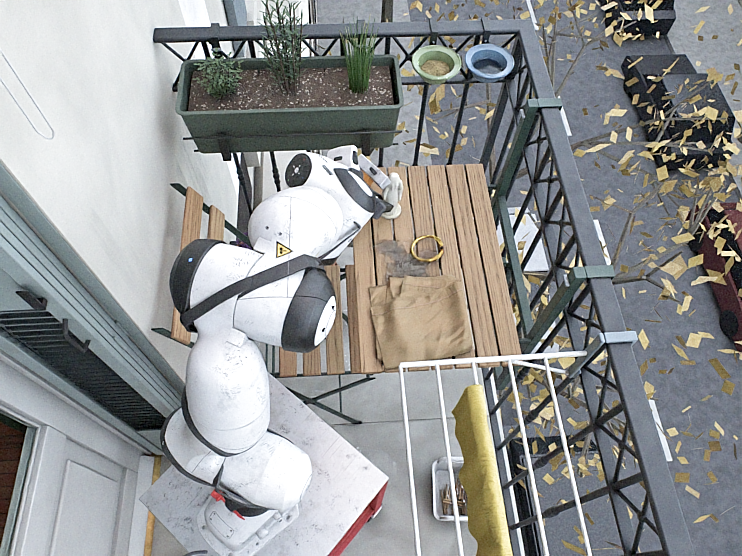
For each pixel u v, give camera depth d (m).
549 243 1.234
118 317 1.071
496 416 1.802
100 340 1.013
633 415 0.898
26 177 0.738
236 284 0.687
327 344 1.538
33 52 0.770
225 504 1.076
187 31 1.302
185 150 1.531
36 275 0.810
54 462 1.249
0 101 0.688
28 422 1.182
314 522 1.186
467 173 1.469
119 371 1.142
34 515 1.161
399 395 1.935
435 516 1.671
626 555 0.944
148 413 1.427
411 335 1.226
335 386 1.945
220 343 0.699
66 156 0.850
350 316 1.580
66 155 0.851
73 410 1.344
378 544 1.714
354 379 1.959
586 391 1.076
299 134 1.316
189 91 1.338
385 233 1.375
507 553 0.857
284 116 1.282
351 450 1.258
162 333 1.161
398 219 1.395
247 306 0.687
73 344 0.941
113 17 1.062
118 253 1.033
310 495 1.211
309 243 0.748
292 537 1.171
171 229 1.368
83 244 0.893
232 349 0.697
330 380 1.955
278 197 0.747
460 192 1.439
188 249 0.714
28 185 0.742
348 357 1.997
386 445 1.854
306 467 0.890
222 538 1.113
